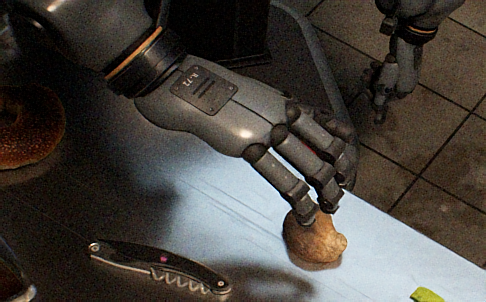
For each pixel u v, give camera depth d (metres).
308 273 0.913
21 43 1.004
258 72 1.729
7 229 0.891
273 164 0.771
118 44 0.745
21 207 0.905
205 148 0.970
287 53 1.762
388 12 1.366
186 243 0.910
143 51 0.751
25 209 0.904
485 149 2.019
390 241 0.945
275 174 0.772
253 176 0.961
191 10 1.571
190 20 1.591
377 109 1.506
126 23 0.746
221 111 0.767
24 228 0.894
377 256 0.934
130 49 0.752
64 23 0.725
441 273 0.934
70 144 0.949
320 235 0.904
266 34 1.688
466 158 1.999
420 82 2.088
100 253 0.880
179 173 0.950
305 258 0.913
